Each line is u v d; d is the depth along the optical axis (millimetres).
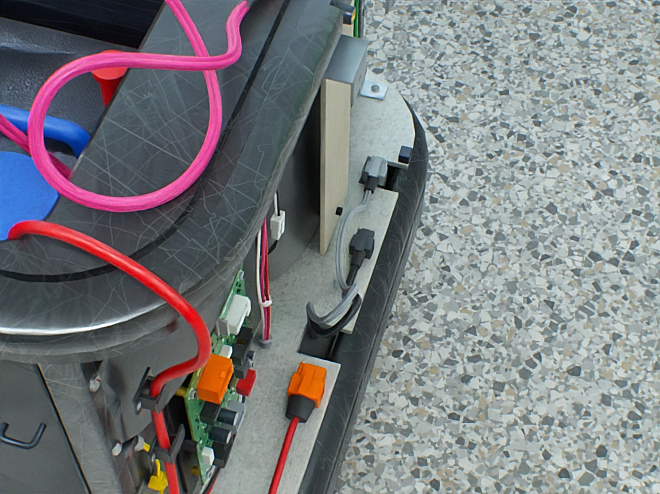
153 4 664
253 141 513
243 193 497
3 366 533
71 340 462
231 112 522
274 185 510
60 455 607
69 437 582
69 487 644
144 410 632
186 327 631
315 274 932
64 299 466
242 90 530
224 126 518
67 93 669
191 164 506
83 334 461
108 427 575
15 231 477
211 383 705
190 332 641
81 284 475
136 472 671
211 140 505
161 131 516
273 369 883
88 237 459
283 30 556
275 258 902
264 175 503
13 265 475
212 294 504
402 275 1036
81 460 603
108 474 608
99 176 501
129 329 467
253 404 866
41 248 480
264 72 541
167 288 461
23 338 460
